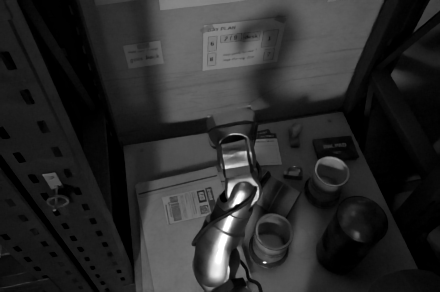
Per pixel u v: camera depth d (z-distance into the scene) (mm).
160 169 1130
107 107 1002
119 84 1102
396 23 1031
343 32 1117
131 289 993
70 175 1113
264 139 1187
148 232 1012
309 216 1063
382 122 1529
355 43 1161
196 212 1042
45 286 863
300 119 1236
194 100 1214
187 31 1005
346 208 915
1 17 353
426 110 1524
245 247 1013
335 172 1060
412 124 1012
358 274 984
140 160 1144
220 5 965
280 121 1254
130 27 963
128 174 1119
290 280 972
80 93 878
